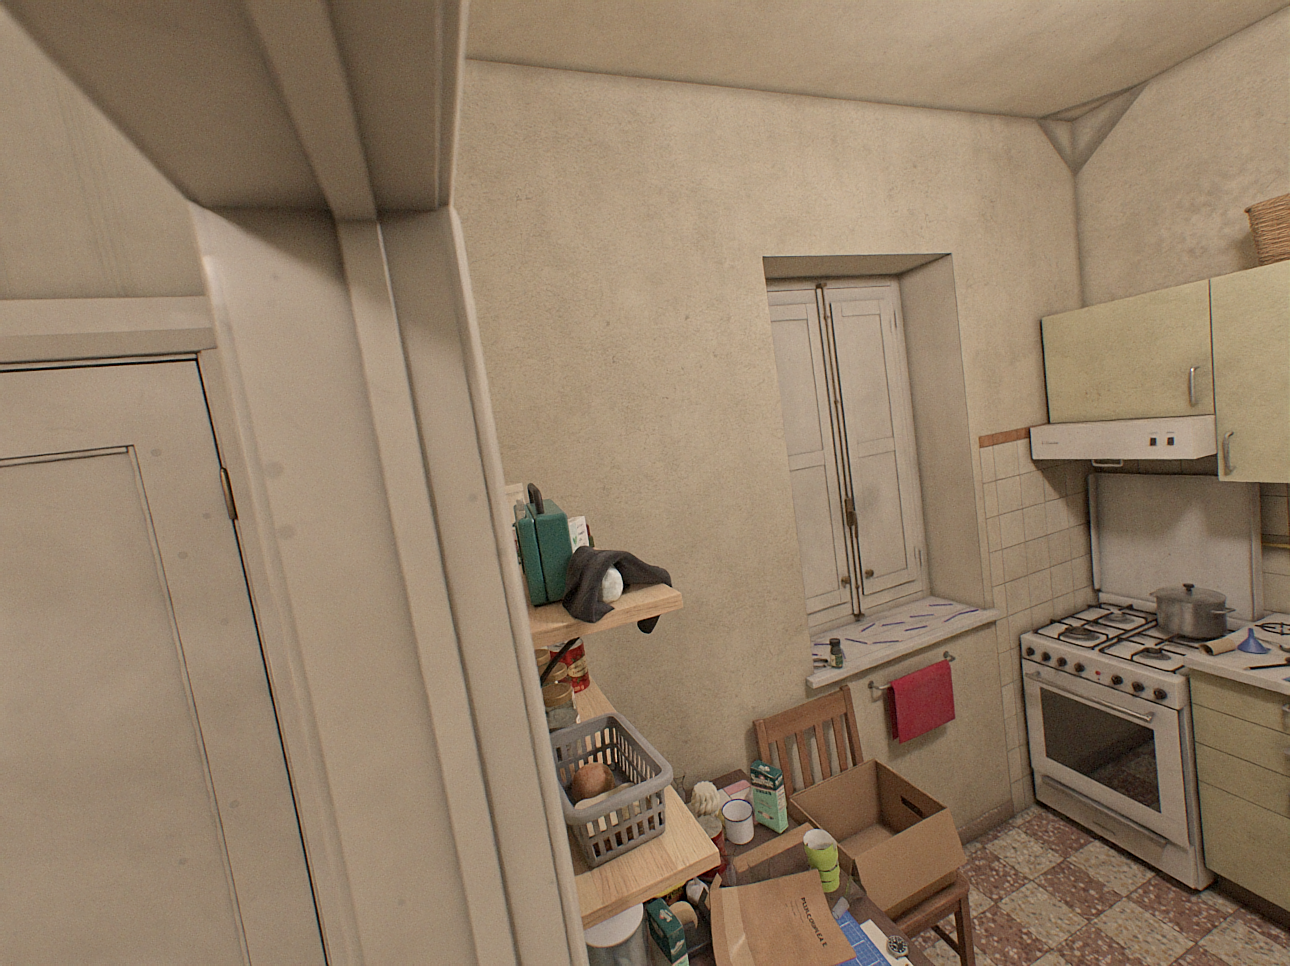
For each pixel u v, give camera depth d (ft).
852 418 7.928
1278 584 7.039
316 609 1.386
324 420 1.379
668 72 5.645
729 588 6.266
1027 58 6.382
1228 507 7.218
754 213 6.231
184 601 2.690
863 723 7.081
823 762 6.557
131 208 2.563
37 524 2.515
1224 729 6.218
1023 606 8.162
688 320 5.967
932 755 7.567
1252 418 6.179
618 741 3.316
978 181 7.541
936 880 5.482
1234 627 7.295
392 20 0.815
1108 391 7.379
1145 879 7.004
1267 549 7.070
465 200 5.076
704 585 6.145
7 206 2.414
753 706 6.441
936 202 7.264
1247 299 6.060
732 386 6.196
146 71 0.854
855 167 6.746
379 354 1.385
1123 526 8.324
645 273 5.764
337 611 1.403
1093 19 5.878
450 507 1.498
